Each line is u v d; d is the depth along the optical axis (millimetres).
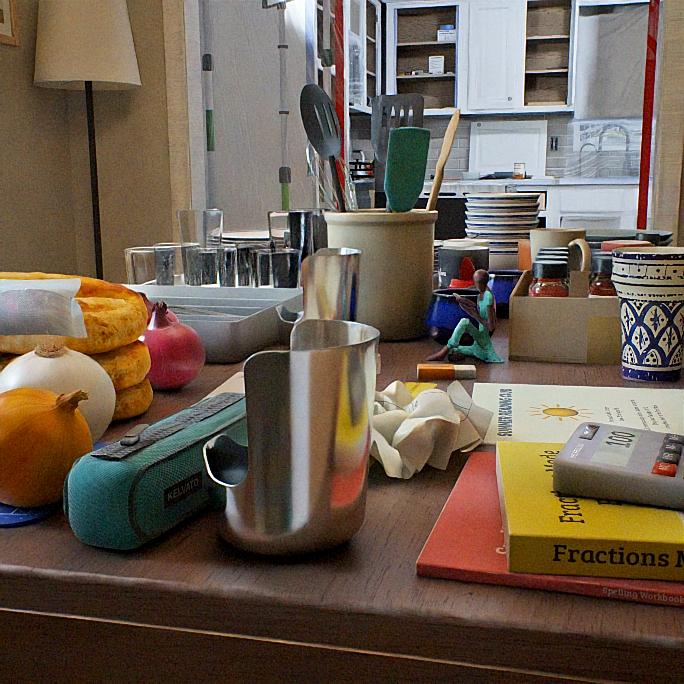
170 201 3164
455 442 694
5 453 561
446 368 971
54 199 3138
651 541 471
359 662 547
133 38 3094
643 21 6429
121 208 3214
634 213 6120
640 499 517
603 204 6139
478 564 494
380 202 4617
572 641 442
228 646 567
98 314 791
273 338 1179
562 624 446
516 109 6477
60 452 574
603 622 447
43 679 606
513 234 1820
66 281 809
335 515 516
